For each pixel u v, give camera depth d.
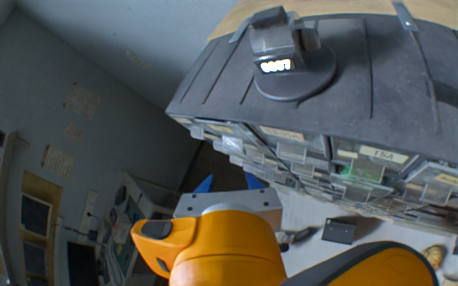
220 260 0.082
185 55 0.585
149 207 0.950
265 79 0.132
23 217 0.540
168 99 1.208
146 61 0.736
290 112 0.112
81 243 1.052
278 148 0.164
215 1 0.311
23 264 0.445
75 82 0.931
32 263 0.504
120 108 1.294
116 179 1.335
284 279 0.074
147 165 1.598
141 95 1.412
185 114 0.188
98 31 0.553
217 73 0.188
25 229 0.538
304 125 0.102
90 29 0.543
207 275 0.075
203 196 0.194
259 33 0.094
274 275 0.079
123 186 1.216
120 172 1.356
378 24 0.089
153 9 0.379
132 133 1.427
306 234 0.453
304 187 0.353
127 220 1.012
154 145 1.624
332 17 0.124
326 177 0.215
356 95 0.087
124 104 1.314
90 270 0.869
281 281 0.071
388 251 0.052
